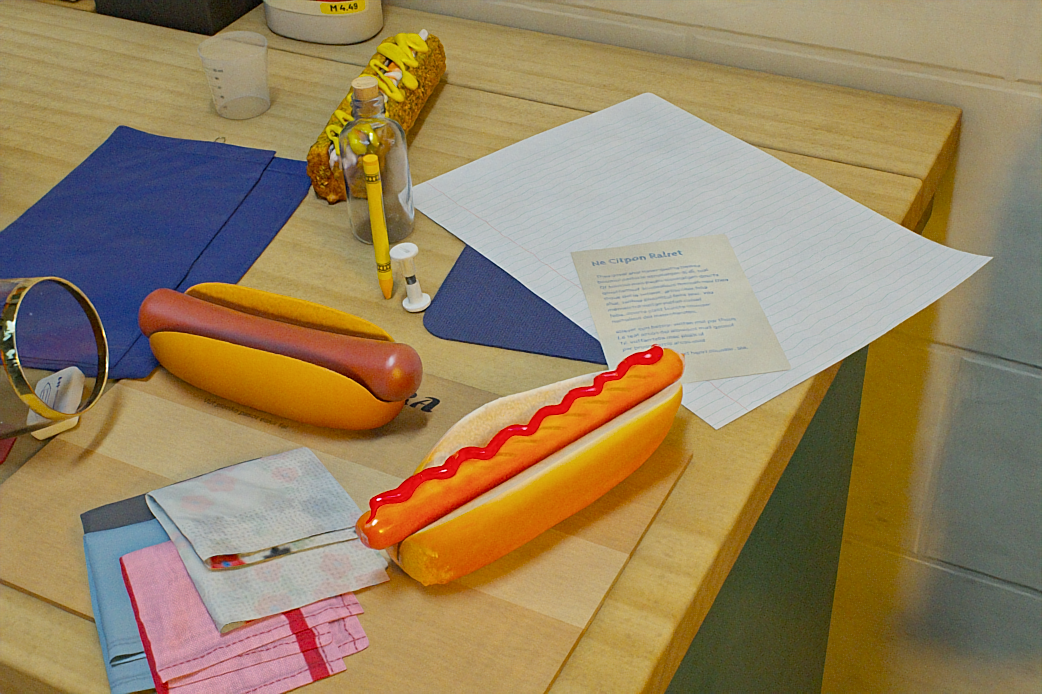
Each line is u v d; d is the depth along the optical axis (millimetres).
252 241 852
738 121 943
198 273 828
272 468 668
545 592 612
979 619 1209
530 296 793
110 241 856
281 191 896
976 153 962
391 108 908
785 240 826
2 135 982
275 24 1080
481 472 607
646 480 665
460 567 603
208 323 713
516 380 736
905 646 1271
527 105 977
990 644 1220
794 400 713
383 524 585
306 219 873
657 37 1028
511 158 916
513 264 816
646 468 672
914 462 1143
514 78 1010
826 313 768
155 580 608
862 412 1139
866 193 864
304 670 582
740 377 728
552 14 1060
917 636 1256
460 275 813
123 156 939
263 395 690
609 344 752
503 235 843
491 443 613
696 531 643
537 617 601
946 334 1058
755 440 690
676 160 902
